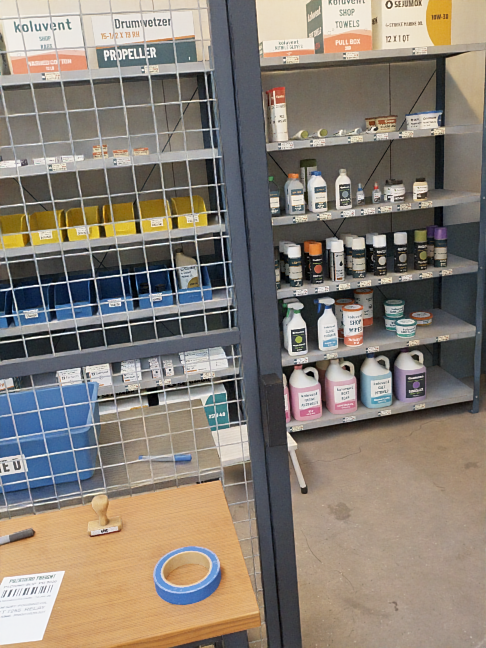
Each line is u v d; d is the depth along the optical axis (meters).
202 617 0.888
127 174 3.012
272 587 1.401
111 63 2.442
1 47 2.471
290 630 1.434
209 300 2.820
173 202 2.795
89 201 3.012
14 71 2.390
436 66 3.156
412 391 3.204
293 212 2.790
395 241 2.966
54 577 1.000
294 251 2.851
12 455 1.312
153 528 1.105
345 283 2.915
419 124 2.863
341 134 2.753
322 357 3.006
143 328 3.255
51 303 2.787
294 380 3.091
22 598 0.958
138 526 1.115
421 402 3.219
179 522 1.116
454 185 3.387
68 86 2.829
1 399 1.562
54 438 1.306
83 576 0.996
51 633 0.883
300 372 3.094
